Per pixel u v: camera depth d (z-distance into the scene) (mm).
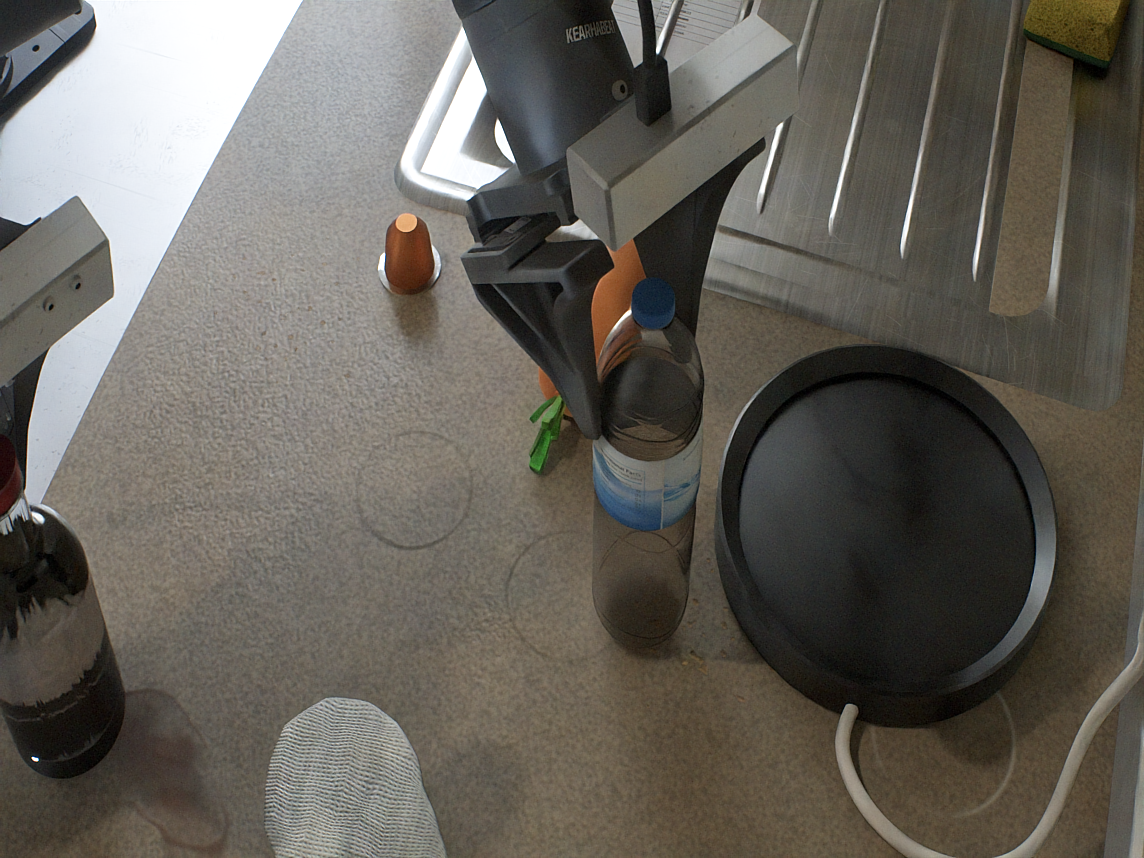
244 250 921
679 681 791
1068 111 1026
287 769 743
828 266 936
